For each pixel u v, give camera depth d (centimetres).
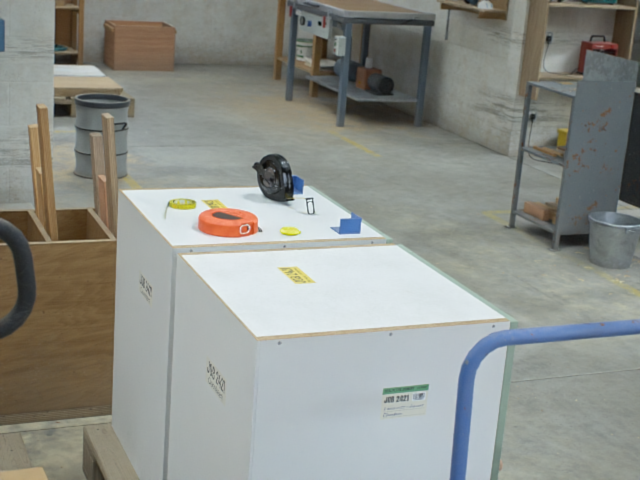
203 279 253.3
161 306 285.1
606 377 447.4
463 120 899.8
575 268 584.6
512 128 837.2
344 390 231.6
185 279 264.6
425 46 911.3
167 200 315.2
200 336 255.3
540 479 362.0
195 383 260.3
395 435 239.5
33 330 364.3
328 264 270.6
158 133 828.2
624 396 430.7
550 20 823.7
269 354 222.8
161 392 288.2
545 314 513.2
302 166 761.0
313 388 228.7
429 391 239.6
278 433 228.6
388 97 923.4
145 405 303.8
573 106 591.8
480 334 240.5
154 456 297.0
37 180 373.7
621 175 615.0
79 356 372.7
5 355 363.2
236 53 1188.7
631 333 208.1
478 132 879.7
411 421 240.1
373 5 948.0
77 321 369.0
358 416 234.7
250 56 1195.3
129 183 682.8
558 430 397.7
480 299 255.4
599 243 587.1
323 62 1071.9
